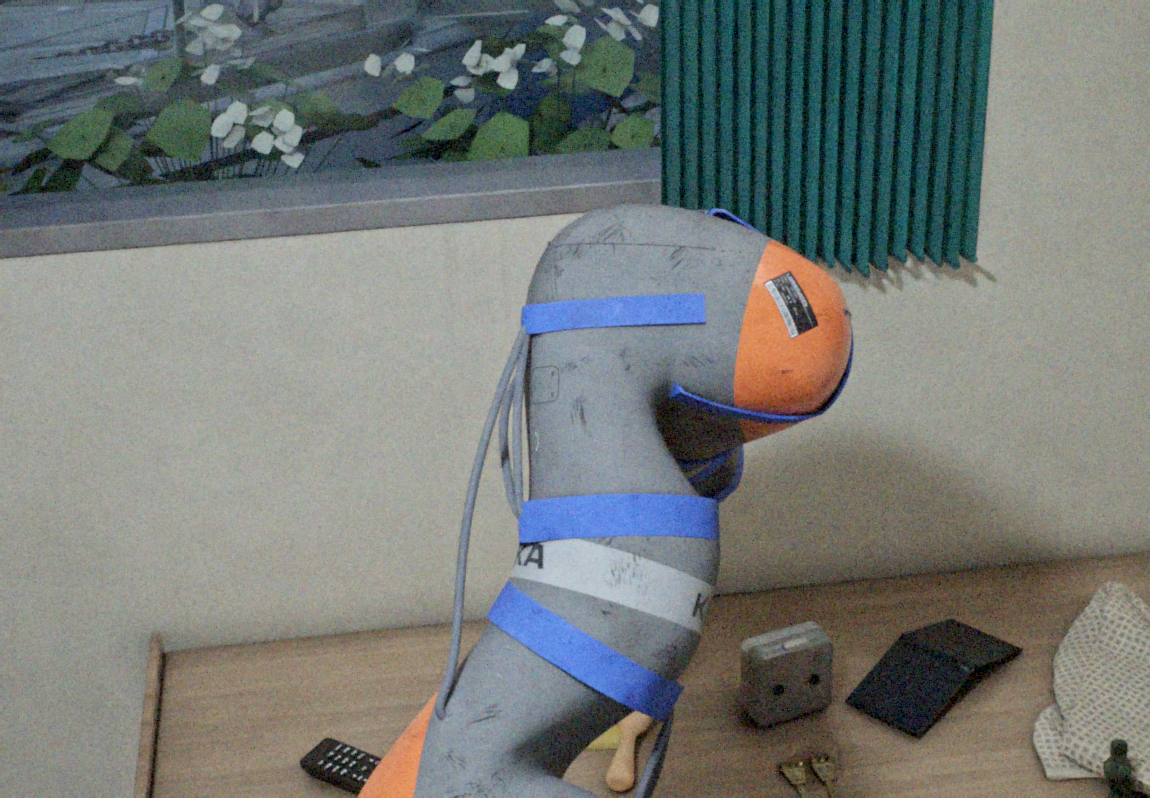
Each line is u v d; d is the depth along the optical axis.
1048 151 1.864
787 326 1.261
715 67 1.757
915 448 2.007
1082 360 1.984
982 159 1.802
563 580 1.227
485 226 1.820
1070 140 1.861
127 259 1.786
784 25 1.713
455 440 1.926
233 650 1.992
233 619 1.991
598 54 1.930
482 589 2.016
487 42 1.917
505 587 1.269
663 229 1.273
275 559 1.964
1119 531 2.095
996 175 1.868
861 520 2.041
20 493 1.887
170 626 1.985
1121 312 1.962
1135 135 1.869
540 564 1.242
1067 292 1.942
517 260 1.841
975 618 2.005
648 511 1.231
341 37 4.173
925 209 1.816
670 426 1.402
